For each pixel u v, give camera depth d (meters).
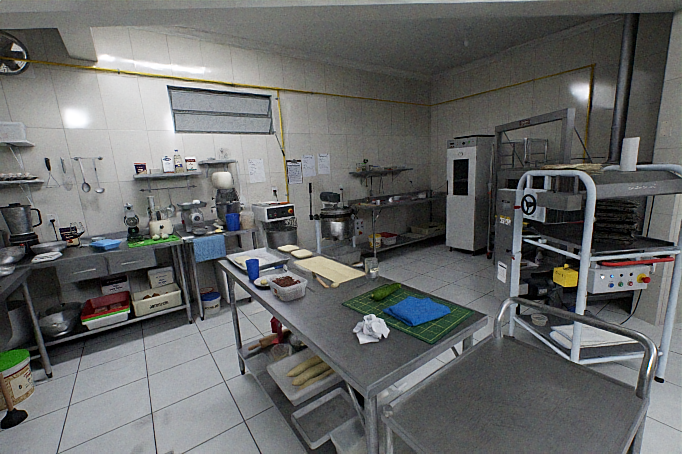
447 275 3.962
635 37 2.718
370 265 1.555
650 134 3.417
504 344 1.014
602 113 3.721
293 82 4.048
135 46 3.029
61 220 2.871
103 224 3.060
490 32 3.797
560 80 4.010
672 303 1.808
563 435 0.671
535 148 4.382
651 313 2.559
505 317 2.820
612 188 1.670
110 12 1.809
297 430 1.460
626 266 1.752
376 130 4.997
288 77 3.999
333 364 0.930
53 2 1.756
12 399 2.017
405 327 1.075
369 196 5.091
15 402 2.032
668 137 2.341
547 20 3.558
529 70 4.282
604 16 3.518
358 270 1.709
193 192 3.507
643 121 3.445
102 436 1.760
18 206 2.516
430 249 5.219
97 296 3.107
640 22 3.338
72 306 2.819
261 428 1.750
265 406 1.913
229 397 2.010
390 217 5.447
